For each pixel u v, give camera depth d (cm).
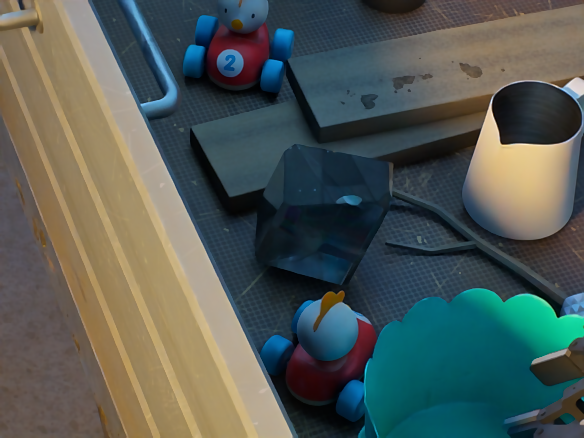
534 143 143.9
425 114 145.1
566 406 106.7
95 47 105.8
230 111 149.1
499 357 123.8
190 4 159.2
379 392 119.8
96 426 191.4
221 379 88.6
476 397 127.0
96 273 119.2
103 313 120.6
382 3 158.8
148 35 112.8
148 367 108.5
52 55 114.6
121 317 113.7
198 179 142.9
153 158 99.1
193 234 95.0
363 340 126.5
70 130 117.1
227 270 135.9
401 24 158.7
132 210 100.8
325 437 124.7
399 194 140.9
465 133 145.6
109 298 116.5
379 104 144.2
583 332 118.3
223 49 148.6
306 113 145.0
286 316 132.8
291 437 85.5
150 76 151.8
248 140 143.4
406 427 125.6
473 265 137.6
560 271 137.6
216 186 141.4
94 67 104.5
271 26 157.5
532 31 152.1
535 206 137.1
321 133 142.5
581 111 135.7
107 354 123.4
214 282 92.5
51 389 194.7
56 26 110.4
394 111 143.7
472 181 139.7
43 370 196.6
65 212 127.0
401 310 133.8
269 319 132.5
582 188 144.5
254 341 130.8
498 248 139.0
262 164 141.5
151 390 109.5
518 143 144.3
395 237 139.3
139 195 97.6
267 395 87.3
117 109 101.9
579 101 141.8
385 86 145.9
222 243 137.9
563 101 138.2
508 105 139.9
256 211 140.6
